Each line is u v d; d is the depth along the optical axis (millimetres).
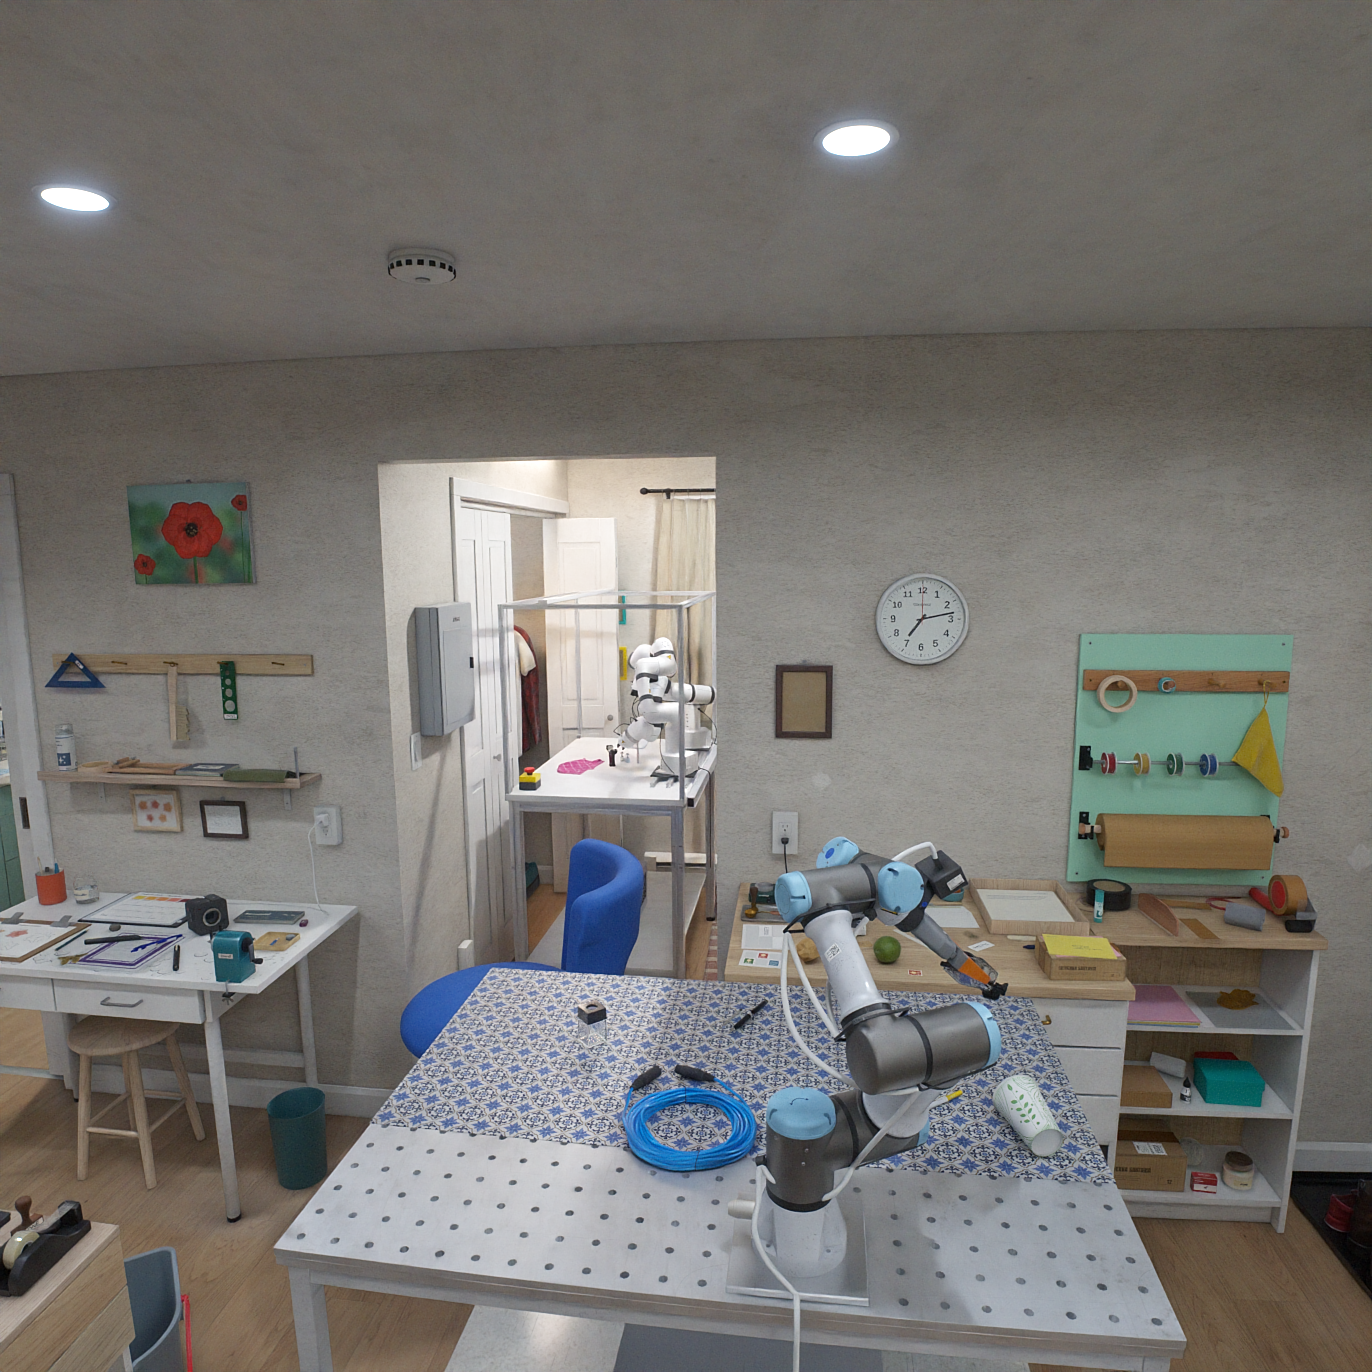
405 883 2855
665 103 1149
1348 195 1422
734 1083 1593
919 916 1286
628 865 2597
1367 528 2343
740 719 2618
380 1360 2025
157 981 2327
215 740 2828
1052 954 2046
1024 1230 1229
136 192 1388
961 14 950
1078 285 1952
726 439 2510
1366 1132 2572
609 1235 1232
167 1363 1792
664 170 1357
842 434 2471
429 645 2918
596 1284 1146
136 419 2708
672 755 3666
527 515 4350
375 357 2593
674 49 1021
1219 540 2393
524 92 1115
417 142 1248
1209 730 2453
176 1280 1921
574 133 1231
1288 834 2390
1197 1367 1972
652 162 1328
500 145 1264
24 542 2812
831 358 2446
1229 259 1759
